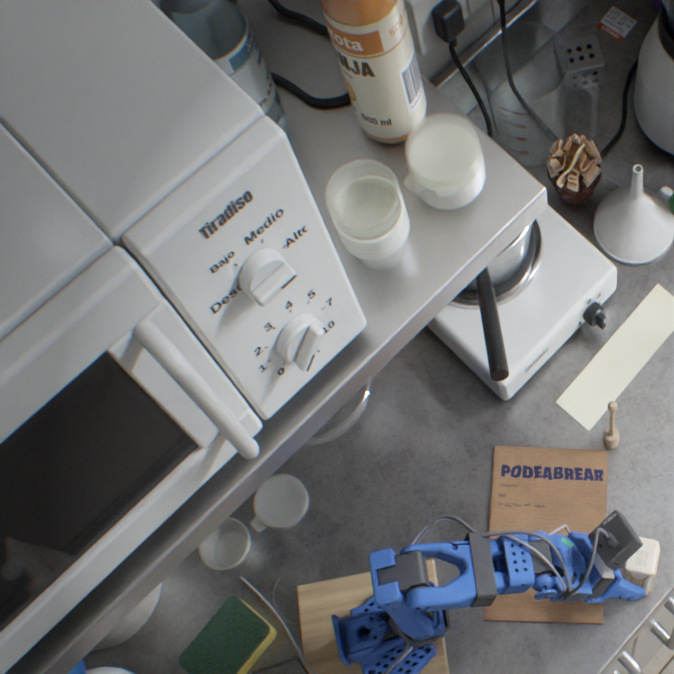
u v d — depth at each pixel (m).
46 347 0.570
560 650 1.200
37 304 0.576
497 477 1.259
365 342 0.856
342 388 0.847
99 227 0.592
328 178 0.904
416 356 1.313
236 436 0.711
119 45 0.628
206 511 0.806
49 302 0.575
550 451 1.272
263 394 0.782
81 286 0.578
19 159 0.601
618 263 1.363
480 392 1.300
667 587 1.227
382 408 1.289
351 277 0.874
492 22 1.375
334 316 0.790
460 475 1.264
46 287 0.576
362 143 0.917
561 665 1.194
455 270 0.879
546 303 1.271
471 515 1.248
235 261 0.654
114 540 0.746
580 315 1.288
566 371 1.312
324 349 0.810
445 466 1.267
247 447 0.732
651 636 1.612
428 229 0.891
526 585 1.006
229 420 0.692
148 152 0.605
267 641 1.179
